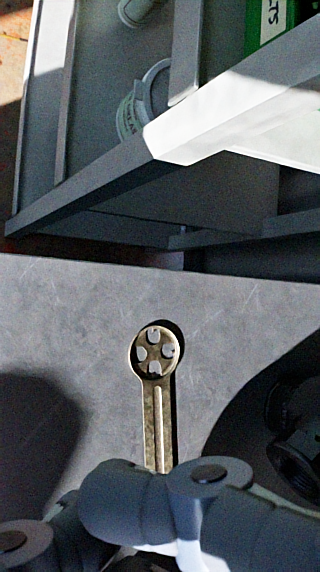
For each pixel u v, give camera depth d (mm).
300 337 346
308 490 284
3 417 244
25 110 979
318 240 862
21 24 1112
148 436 281
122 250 1248
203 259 1185
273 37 328
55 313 257
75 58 670
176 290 294
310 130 405
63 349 259
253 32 355
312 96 261
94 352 268
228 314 314
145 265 1282
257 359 326
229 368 315
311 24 239
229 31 362
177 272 295
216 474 81
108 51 695
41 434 253
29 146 991
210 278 307
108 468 92
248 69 287
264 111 287
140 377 278
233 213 809
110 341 273
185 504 76
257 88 278
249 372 323
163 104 617
